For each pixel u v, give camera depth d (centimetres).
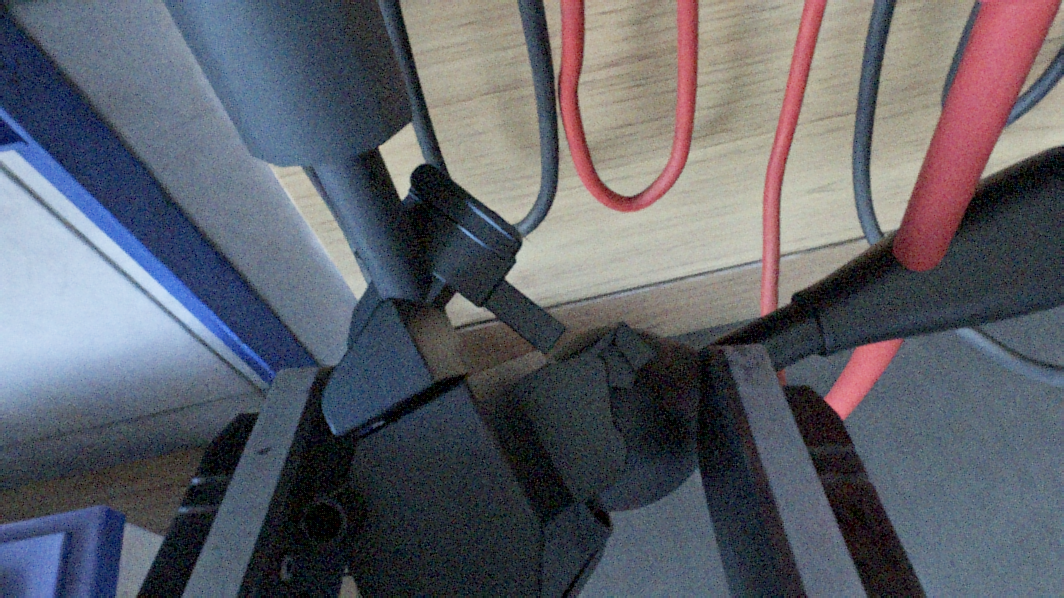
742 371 8.7
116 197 27.3
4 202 30.6
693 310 46.6
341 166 7.4
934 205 9.7
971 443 43.6
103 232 32.1
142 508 49.5
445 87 27.6
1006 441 43.4
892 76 31.8
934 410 44.8
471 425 8.2
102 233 33.3
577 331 46.0
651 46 27.8
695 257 41.2
